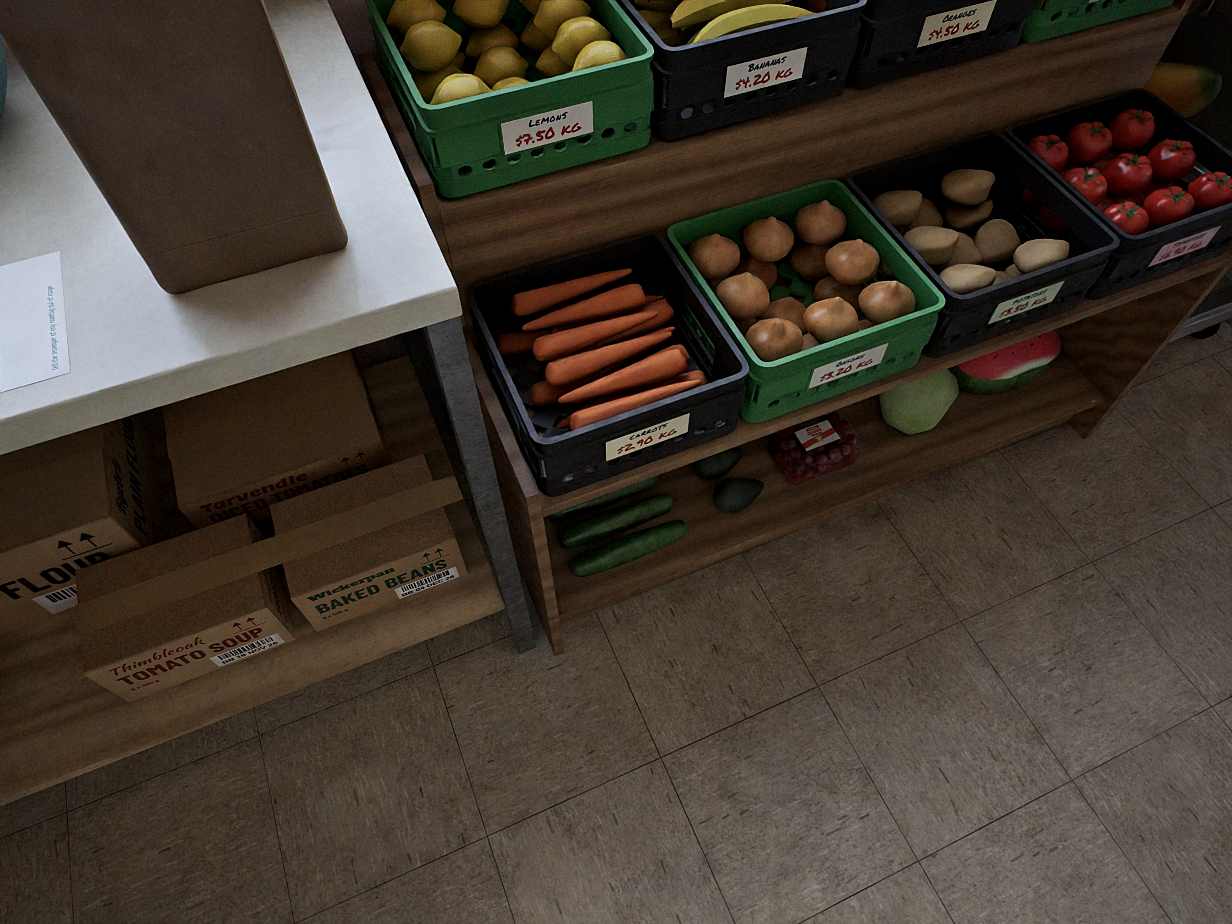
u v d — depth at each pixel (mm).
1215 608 1503
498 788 1324
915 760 1352
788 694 1411
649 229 1144
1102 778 1338
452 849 1274
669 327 1122
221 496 1235
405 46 984
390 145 793
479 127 921
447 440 1699
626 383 1016
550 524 1455
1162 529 1593
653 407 965
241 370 664
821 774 1339
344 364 1369
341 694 1407
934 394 1491
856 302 1174
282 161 627
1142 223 1162
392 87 1064
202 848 1273
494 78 1051
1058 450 1694
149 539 1238
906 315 1049
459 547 1317
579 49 987
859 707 1399
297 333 660
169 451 1270
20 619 1218
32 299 677
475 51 1086
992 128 1274
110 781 1327
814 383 1075
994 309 1118
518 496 1074
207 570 1155
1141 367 1518
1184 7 1239
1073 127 1292
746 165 1124
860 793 1323
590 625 1478
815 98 1090
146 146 579
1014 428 1577
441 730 1374
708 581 1527
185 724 1160
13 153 783
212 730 1372
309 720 1382
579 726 1379
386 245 716
